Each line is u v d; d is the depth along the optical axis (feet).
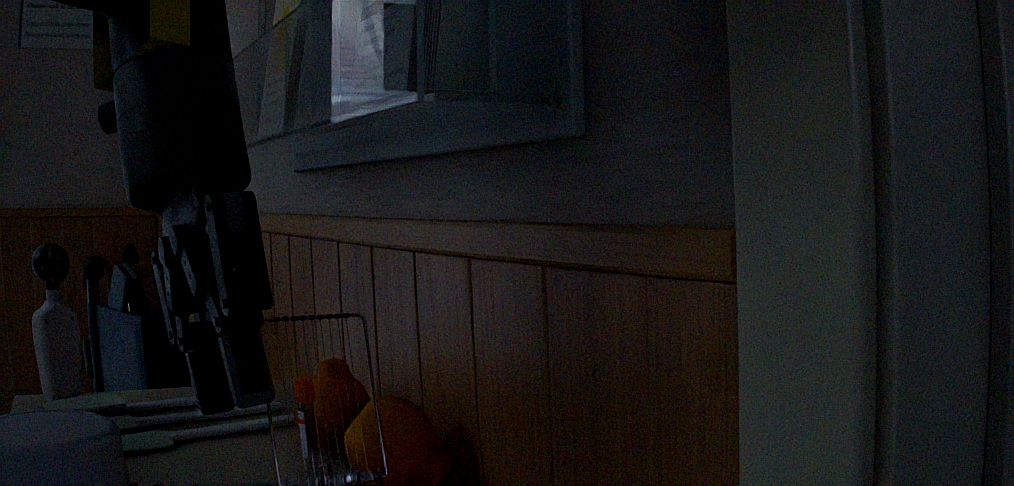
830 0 1.112
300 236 3.177
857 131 1.087
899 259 1.082
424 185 2.271
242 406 1.285
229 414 2.546
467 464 2.031
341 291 2.774
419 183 2.298
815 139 1.136
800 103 1.158
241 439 2.318
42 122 6.946
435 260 2.150
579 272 1.626
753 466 1.218
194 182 1.361
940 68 1.167
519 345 1.811
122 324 3.785
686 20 1.423
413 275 2.269
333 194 2.915
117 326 3.820
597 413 1.578
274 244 3.528
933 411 1.123
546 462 1.728
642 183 1.519
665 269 1.405
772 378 1.193
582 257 1.599
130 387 3.743
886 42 1.095
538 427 1.752
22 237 6.737
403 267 2.325
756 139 1.226
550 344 1.721
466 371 2.019
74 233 7.057
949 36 1.188
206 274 1.336
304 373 3.206
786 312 1.175
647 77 1.507
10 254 6.650
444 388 2.124
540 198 1.793
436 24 1.603
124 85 1.389
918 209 1.113
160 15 1.381
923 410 1.108
